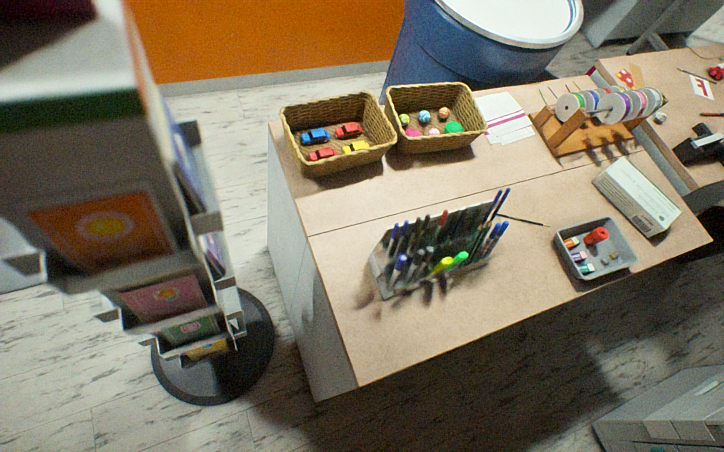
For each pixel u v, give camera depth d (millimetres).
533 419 1696
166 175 413
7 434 1303
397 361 844
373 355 838
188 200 576
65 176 362
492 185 1123
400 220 1004
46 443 1314
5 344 1412
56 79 290
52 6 304
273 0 1763
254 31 1868
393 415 1583
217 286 770
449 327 903
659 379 1913
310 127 1066
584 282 1040
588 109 1251
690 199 1457
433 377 1684
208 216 519
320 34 2022
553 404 1744
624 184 1151
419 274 890
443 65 1384
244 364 1526
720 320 2155
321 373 1210
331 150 1015
